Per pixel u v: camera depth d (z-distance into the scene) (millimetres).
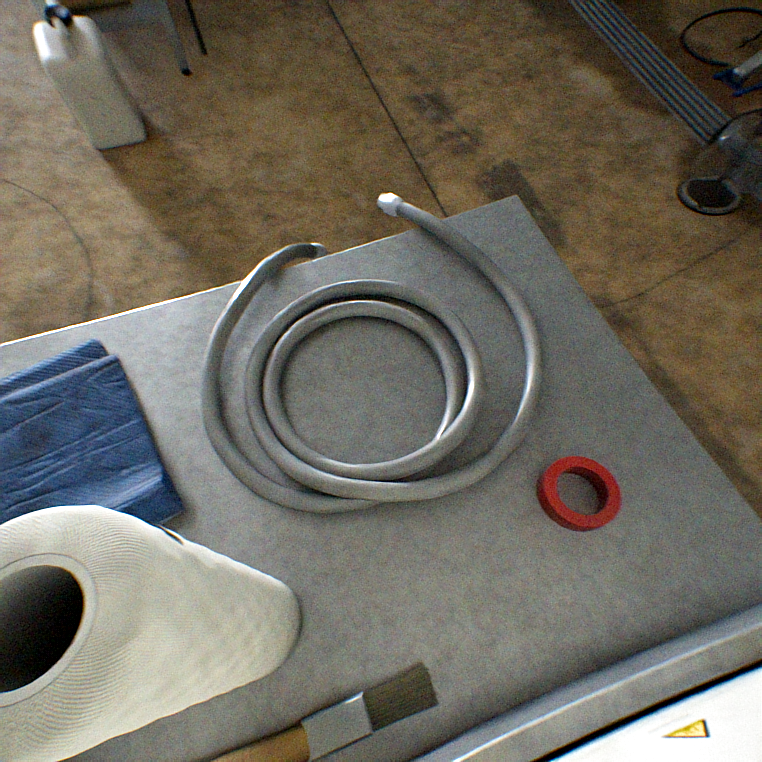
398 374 443
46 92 1947
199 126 1881
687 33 2042
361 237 1651
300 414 426
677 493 393
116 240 1647
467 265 496
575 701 293
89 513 142
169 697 160
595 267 1576
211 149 1831
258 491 384
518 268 493
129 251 1628
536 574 367
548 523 383
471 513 387
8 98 1929
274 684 340
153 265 1603
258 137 1858
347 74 2003
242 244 1641
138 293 1555
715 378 1399
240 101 1940
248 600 219
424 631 352
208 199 1727
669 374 1407
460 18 2135
